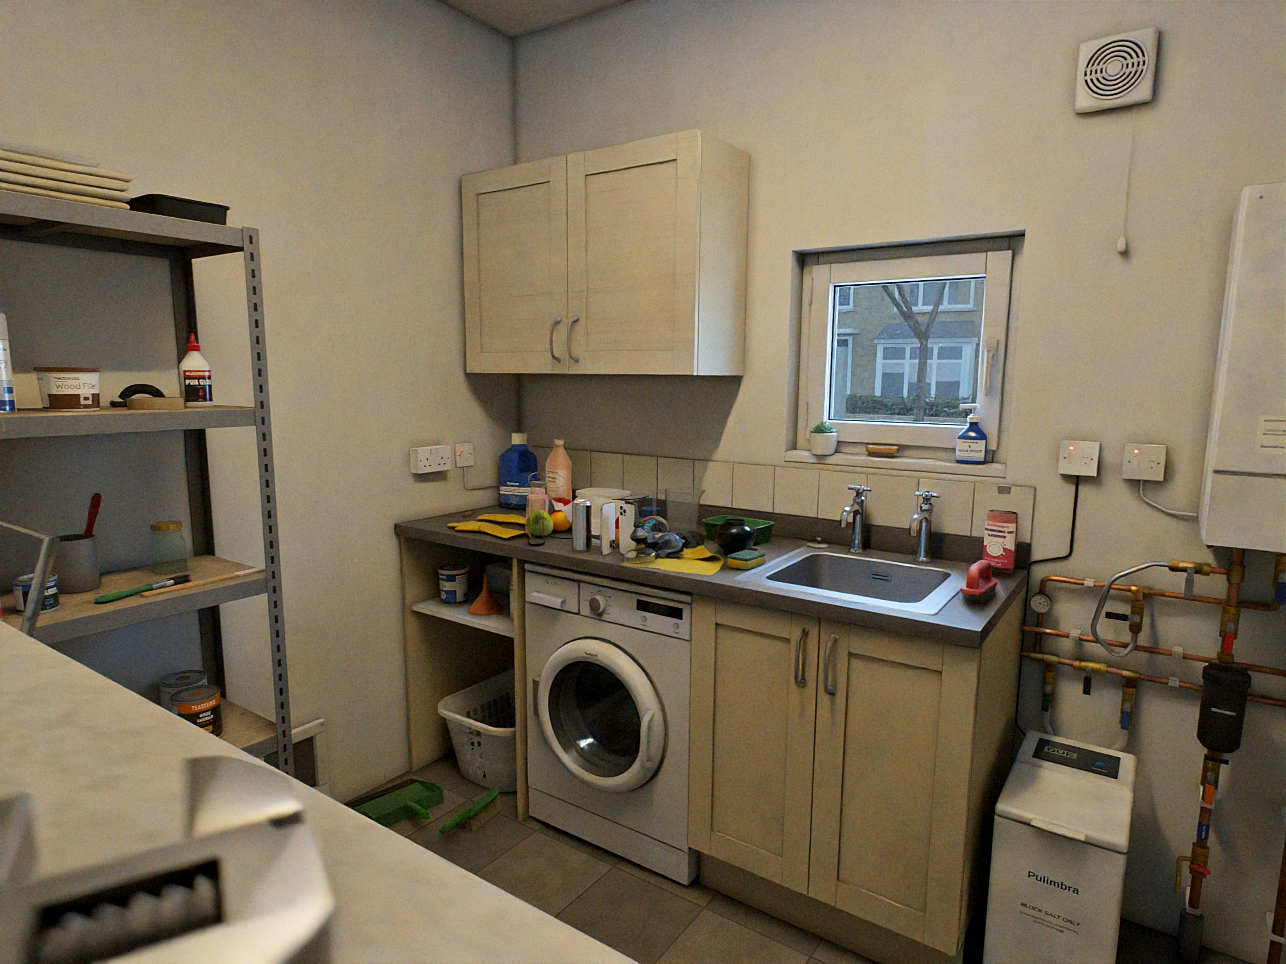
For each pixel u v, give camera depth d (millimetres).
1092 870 1582
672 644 2054
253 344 1798
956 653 1613
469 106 2712
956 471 2144
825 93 2223
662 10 2489
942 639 1606
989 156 2001
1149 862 1986
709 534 2386
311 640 2394
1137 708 1960
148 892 120
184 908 113
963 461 2138
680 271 2210
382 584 2595
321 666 2432
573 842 2346
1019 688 2110
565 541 2357
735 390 2503
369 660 2580
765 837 1946
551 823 2406
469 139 2725
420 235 2591
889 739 1727
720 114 2417
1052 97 1906
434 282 2657
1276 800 1819
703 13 2409
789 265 2347
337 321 2367
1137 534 1915
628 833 2227
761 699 1904
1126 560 1935
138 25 1859
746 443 2504
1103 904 1578
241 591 1832
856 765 1781
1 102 1661
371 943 127
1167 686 1917
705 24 2409
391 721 2679
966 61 2005
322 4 2234
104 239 1836
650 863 2192
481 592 2604
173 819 162
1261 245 1485
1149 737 1953
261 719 2021
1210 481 1586
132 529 1950
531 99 2839
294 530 2314
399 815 2445
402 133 2496
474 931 130
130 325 1904
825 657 1737
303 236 2252
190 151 1980
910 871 1737
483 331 2699
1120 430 1909
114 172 1565
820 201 2269
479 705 2873
